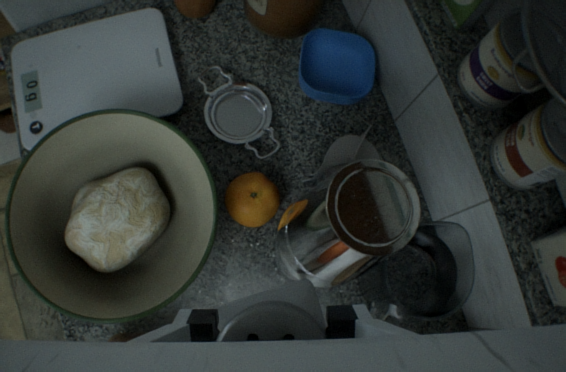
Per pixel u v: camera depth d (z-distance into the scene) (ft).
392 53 1.724
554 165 1.131
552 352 0.323
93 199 1.552
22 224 1.488
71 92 1.746
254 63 1.893
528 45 0.947
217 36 1.895
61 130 1.497
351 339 0.379
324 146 1.871
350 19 1.966
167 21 1.885
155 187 1.640
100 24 1.795
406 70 1.670
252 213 1.651
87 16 1.857
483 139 1.371
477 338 0.359
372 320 0.482
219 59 1.881
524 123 1.191
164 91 1.780
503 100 1.306
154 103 1.770
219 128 1.822
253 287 1.771
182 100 1.783
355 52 1.884
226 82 1.870
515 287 1.426
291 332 0.466
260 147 1.846
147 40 1.803
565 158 1.101
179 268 1.588
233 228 1.793
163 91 1.780
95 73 1.765
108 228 1.541
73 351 0.364
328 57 1.904
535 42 0.948
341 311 0.514
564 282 1.231
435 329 1.815
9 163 4.335
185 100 1.844
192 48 1.878
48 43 1.764
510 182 1.334
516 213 1.349
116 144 1.639
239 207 1.650
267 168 1.837
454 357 0.331
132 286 1.634
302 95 1.893
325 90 1.885
